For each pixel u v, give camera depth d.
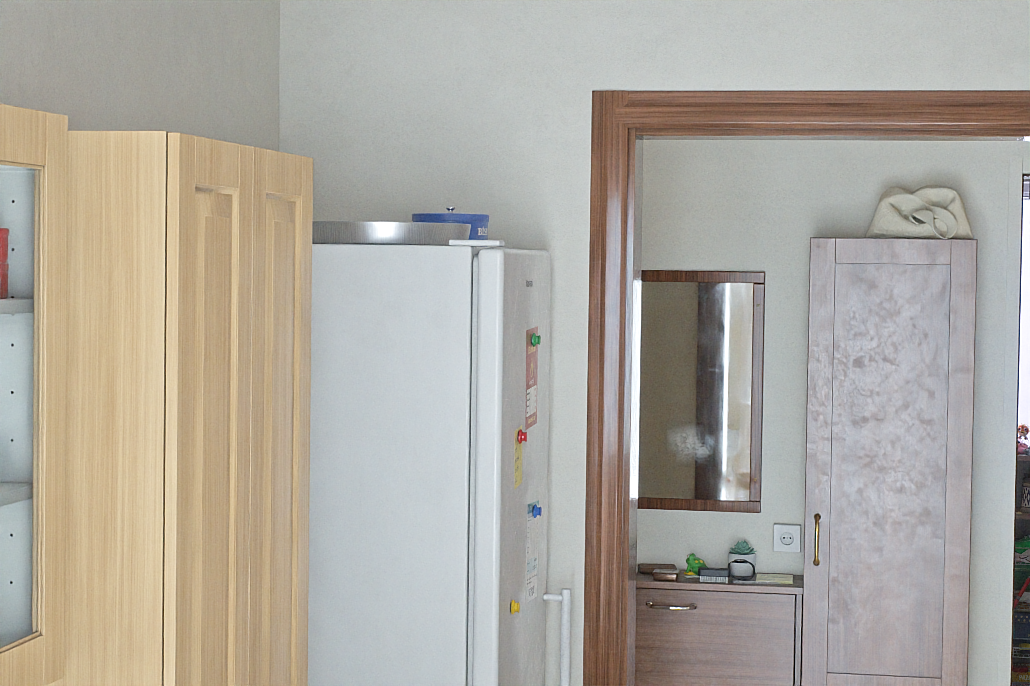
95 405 2.953
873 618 5.763
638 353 4.799
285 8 4.791
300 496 3.567
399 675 4.064
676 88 4.635
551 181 4.693
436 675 4.050
